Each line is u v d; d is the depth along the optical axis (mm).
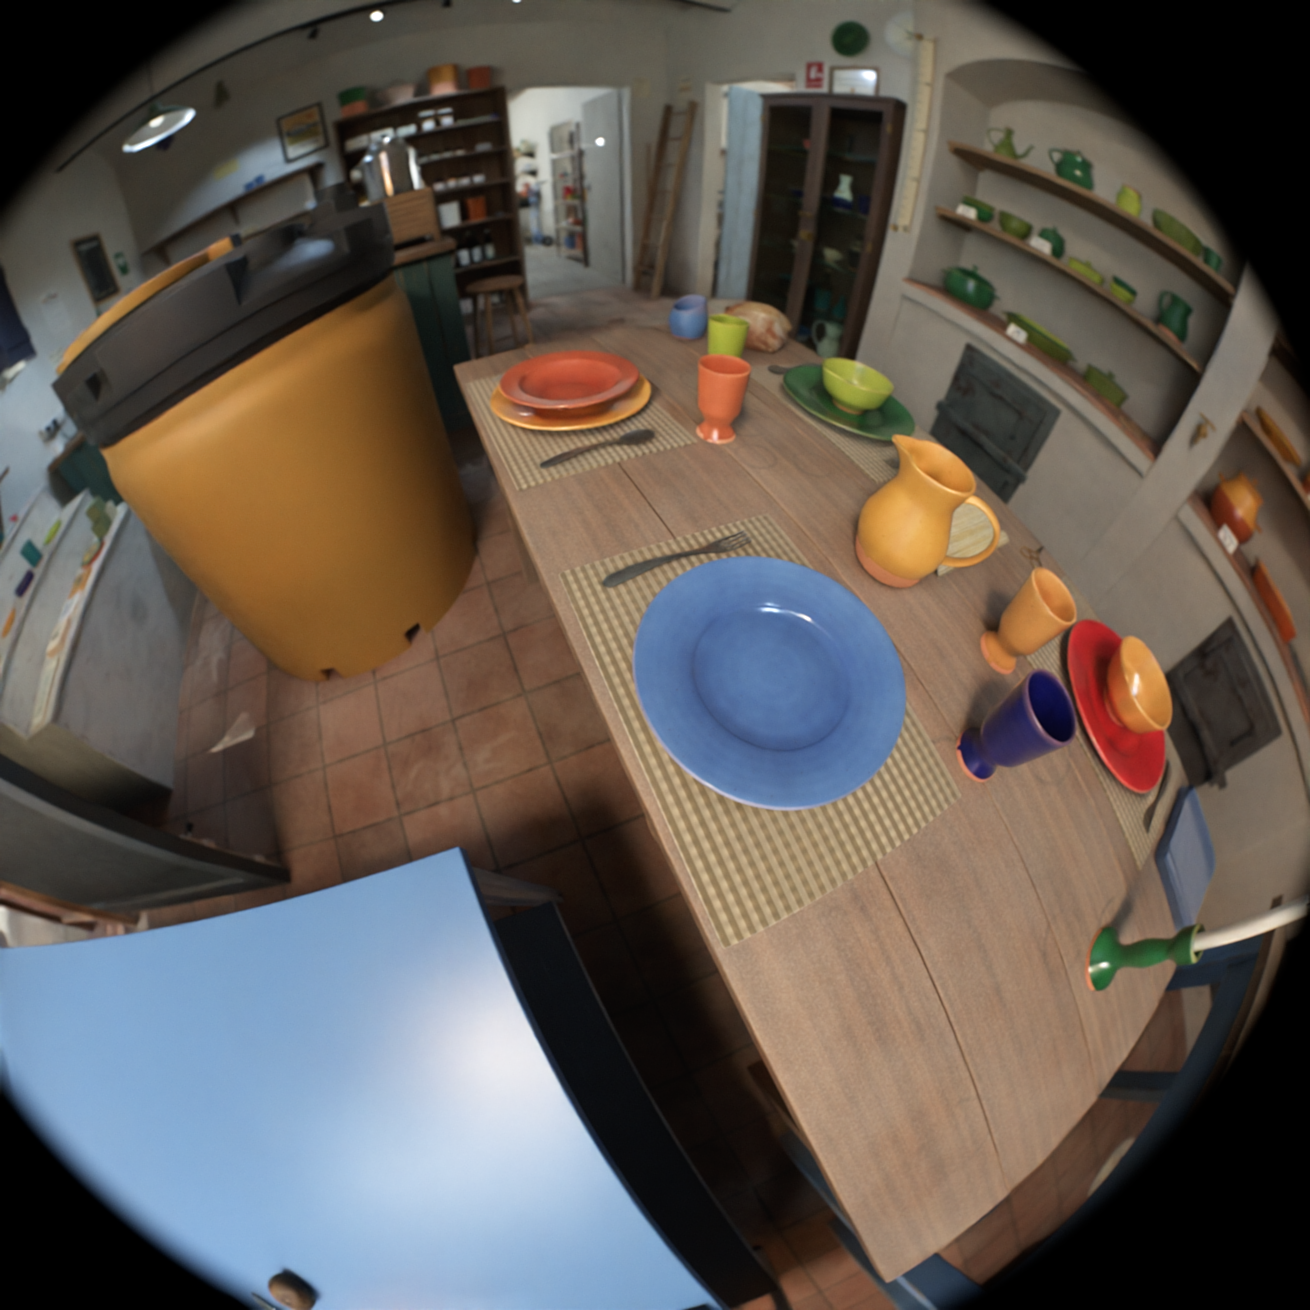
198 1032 225
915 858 337
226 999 256
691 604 468
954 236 979
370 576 1089
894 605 491
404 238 1251
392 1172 182
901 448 399
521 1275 116
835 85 863
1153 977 166
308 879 982
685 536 546
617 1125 531
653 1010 831
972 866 323
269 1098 204
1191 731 589
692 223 2661
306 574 951
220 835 1023
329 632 1128
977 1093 188
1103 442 754
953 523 565
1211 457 362
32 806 286
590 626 479
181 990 248
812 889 331
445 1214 159
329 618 1091
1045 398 894
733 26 843
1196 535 495
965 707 415
